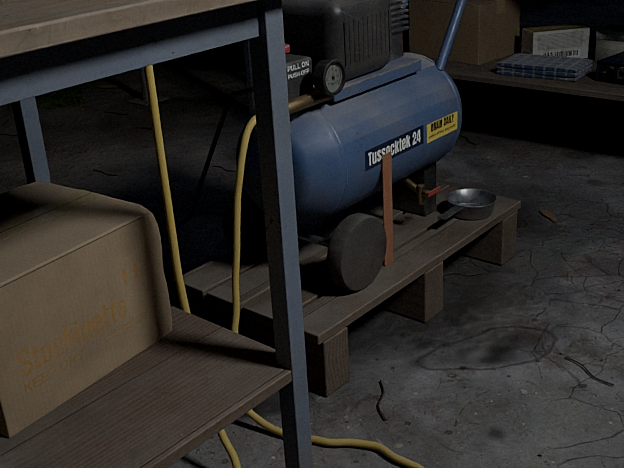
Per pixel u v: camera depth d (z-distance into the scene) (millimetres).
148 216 1166
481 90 3490
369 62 1605
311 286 1661
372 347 1708
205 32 896
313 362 1544
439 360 1651
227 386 1111
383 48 1629
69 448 1008
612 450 1374
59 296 1055
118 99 3694
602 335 1700
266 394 1107
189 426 1036
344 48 1539
